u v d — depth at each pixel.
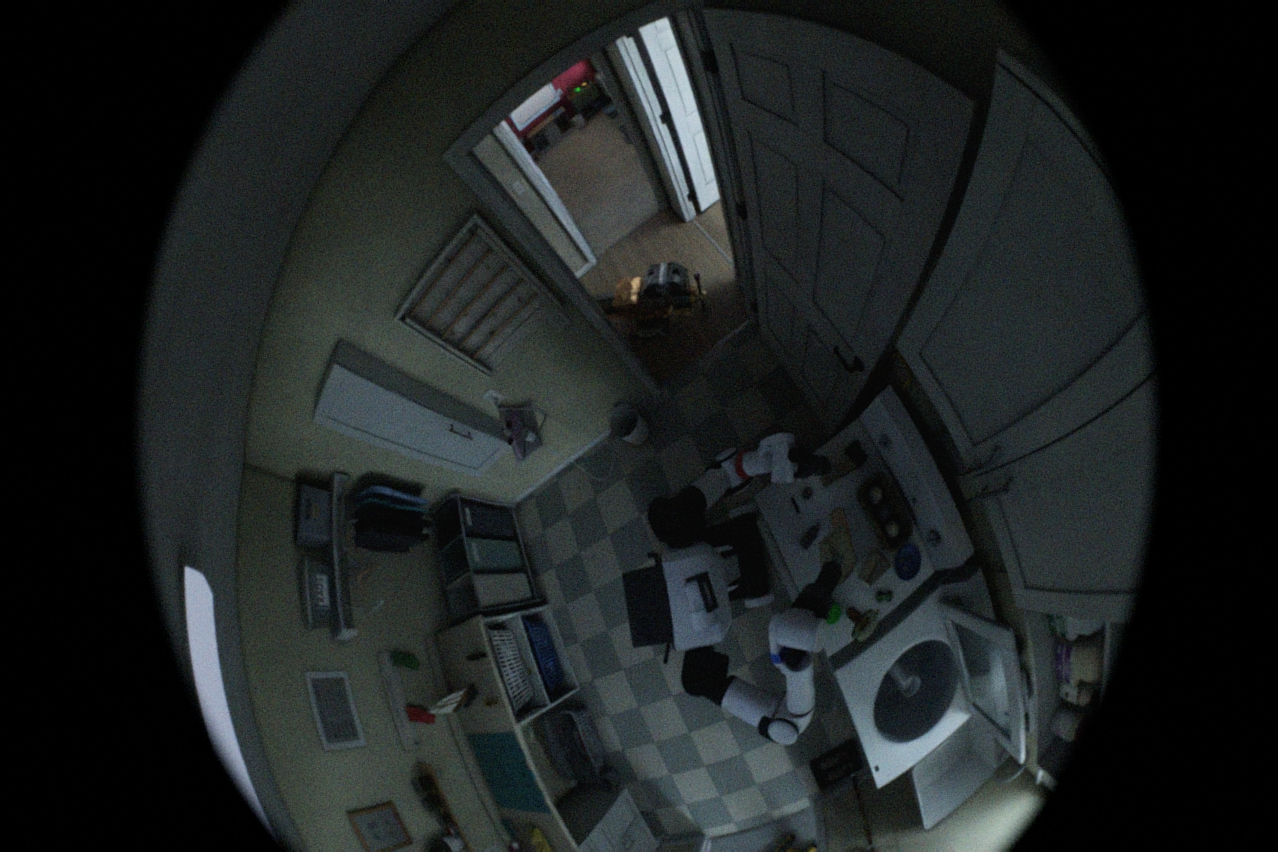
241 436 0.594
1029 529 0.269
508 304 1.282
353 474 1.453
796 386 2.116
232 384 0.324
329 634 0.974
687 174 2.819
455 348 1.262
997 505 0.368
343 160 0.473
